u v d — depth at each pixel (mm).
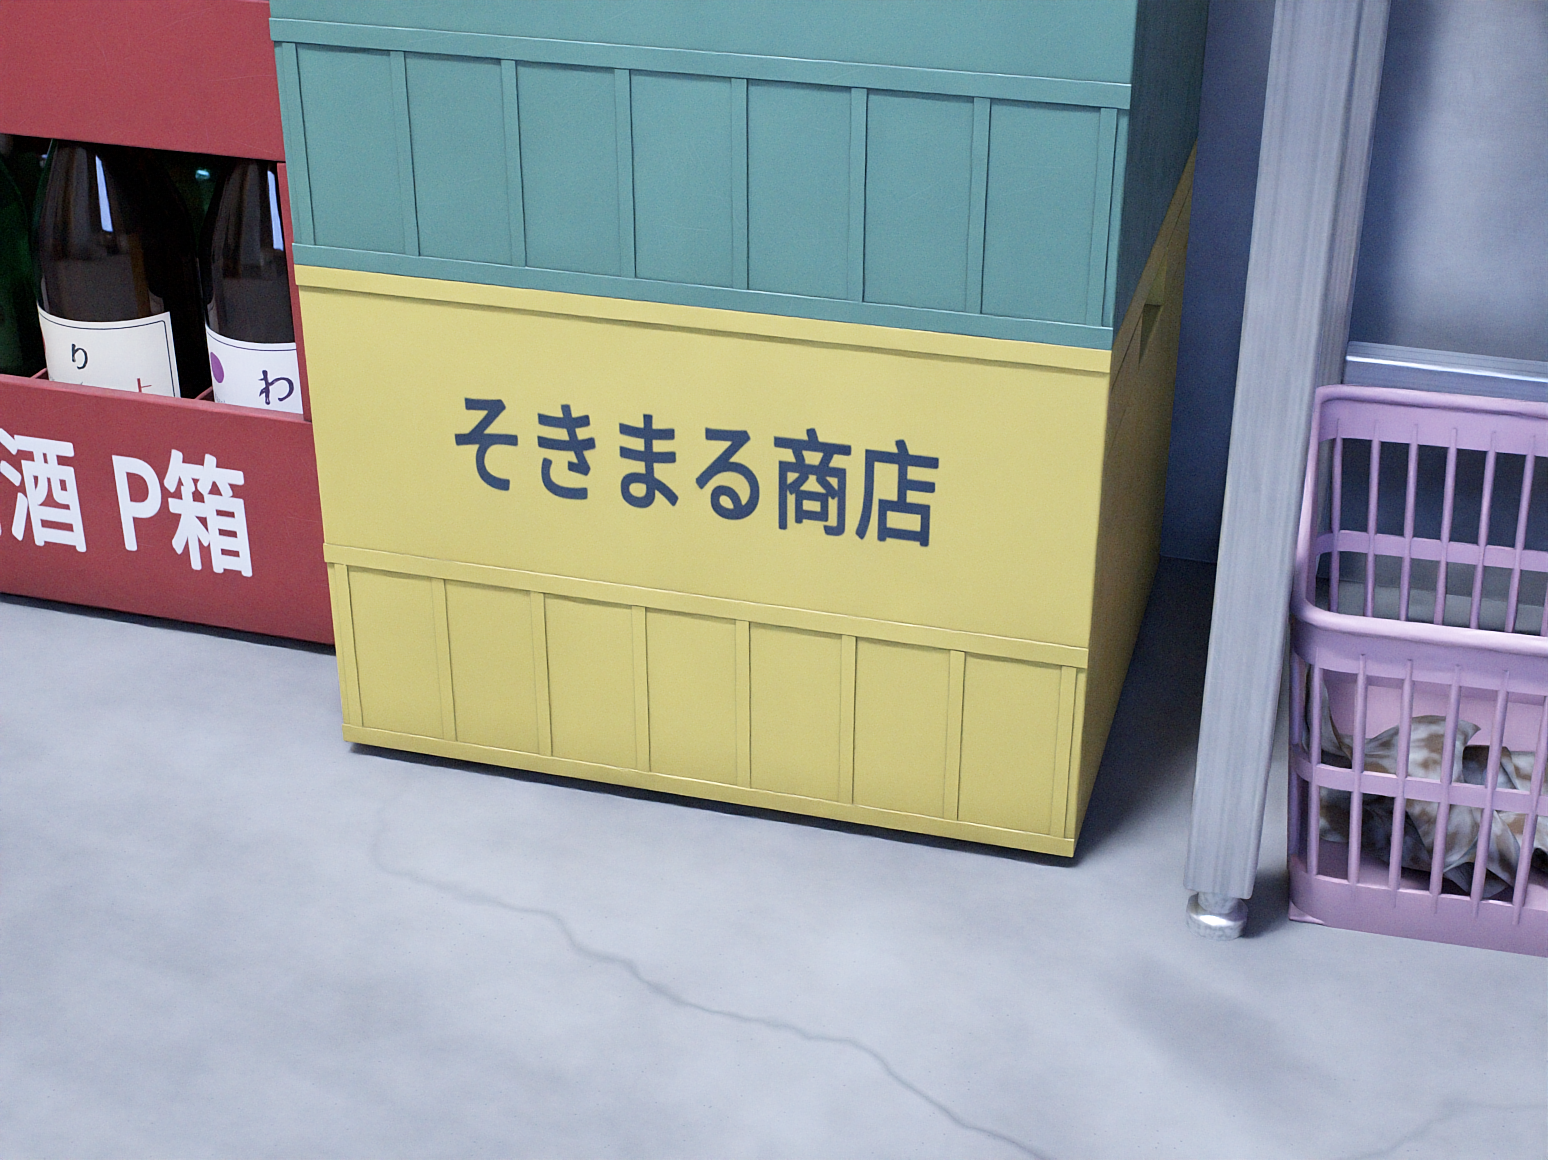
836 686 1277
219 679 1475
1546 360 1483
